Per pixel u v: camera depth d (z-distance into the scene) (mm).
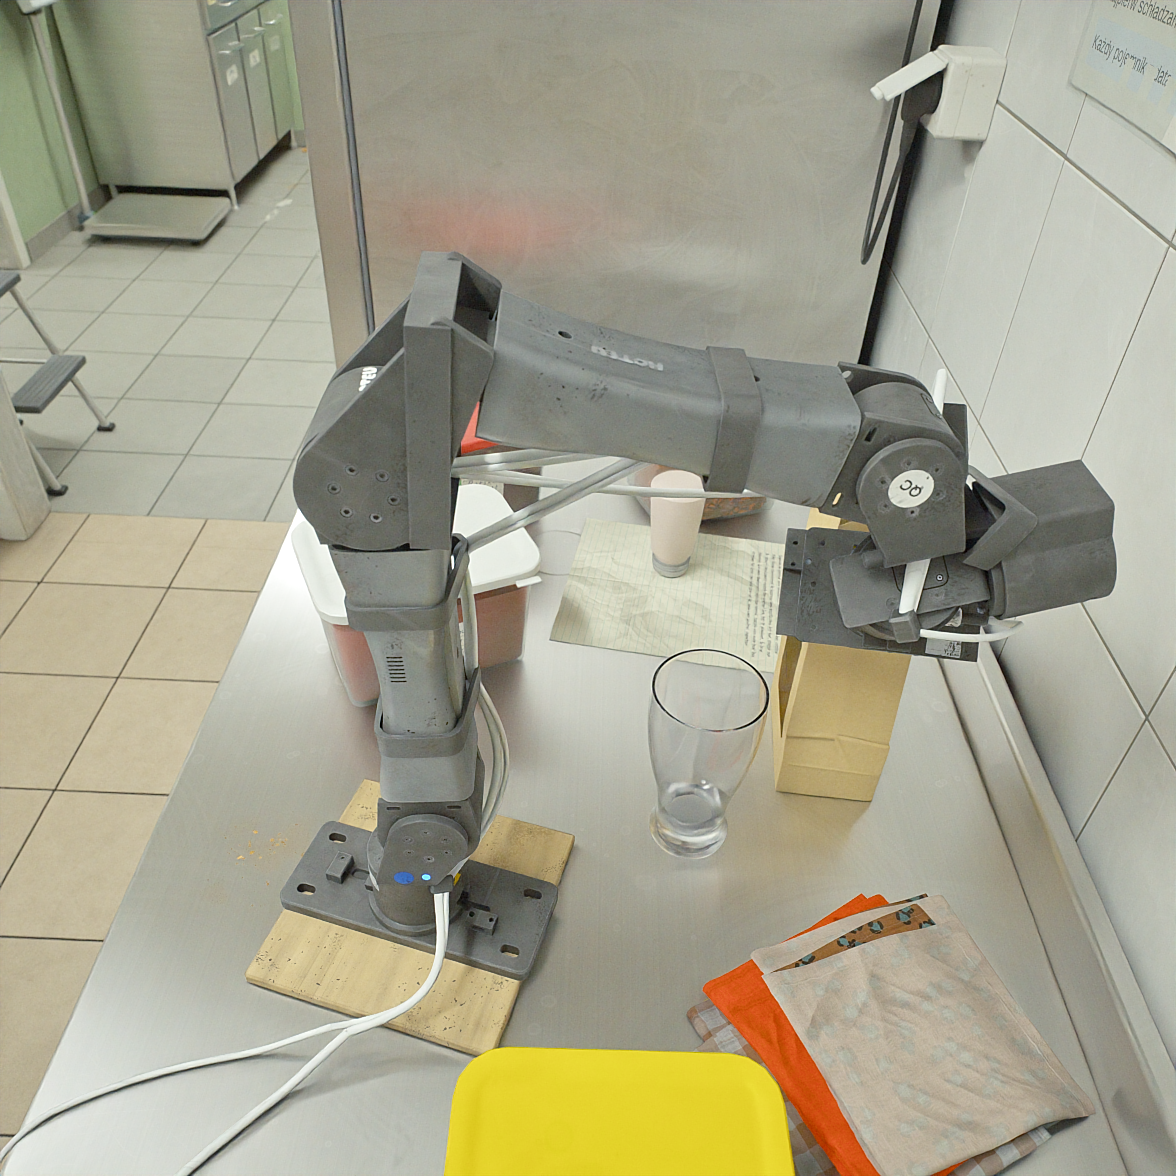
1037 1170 599
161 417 2969
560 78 1096
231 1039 642
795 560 637
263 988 670
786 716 784
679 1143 507
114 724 2011
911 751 860
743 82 1094
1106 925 664
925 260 1151
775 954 694
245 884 732
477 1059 534
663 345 465
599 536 1088
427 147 1145
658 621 980
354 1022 627
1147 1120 584
